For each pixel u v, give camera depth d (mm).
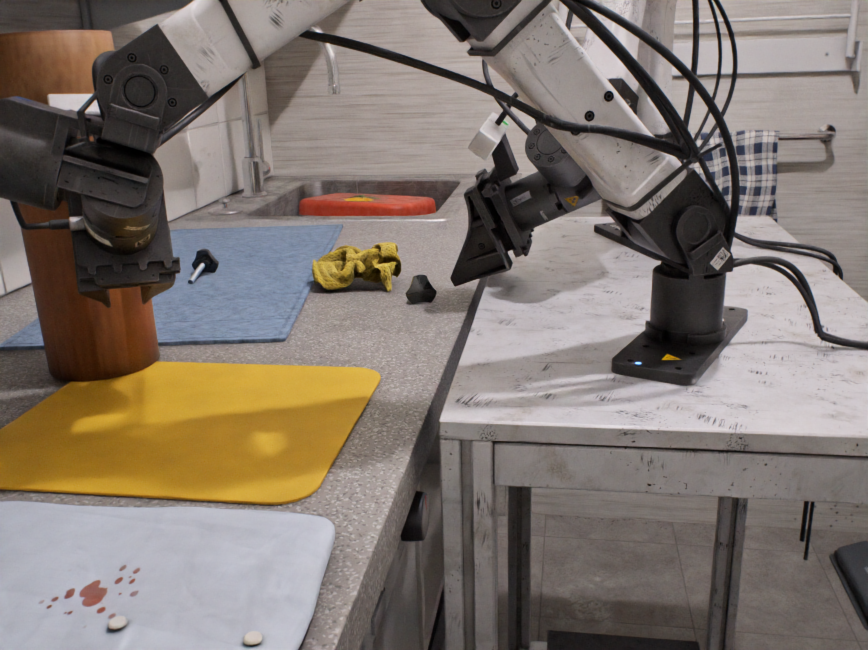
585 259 1082
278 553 487
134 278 704
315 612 468
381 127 2049
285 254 1279
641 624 1860
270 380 794
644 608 1912
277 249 1314
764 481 608
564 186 908
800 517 2187
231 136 1858
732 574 1456
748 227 1228
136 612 452
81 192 593
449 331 921
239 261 1247
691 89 1078
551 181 901
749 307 867
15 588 477
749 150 1846
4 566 496
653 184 684
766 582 1987
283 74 2049
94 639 434
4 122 582
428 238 1371
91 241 692
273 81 2058
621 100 667
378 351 868
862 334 779
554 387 684
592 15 621
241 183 1920
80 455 658
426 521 841
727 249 706
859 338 769
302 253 1282
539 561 2099
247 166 1781
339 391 763
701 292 725
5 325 998
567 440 621
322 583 493
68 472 631
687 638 1811
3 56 723
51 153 587
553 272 1026
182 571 482
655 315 755
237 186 1897
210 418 716
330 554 521
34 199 598
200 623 440
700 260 704
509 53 629
